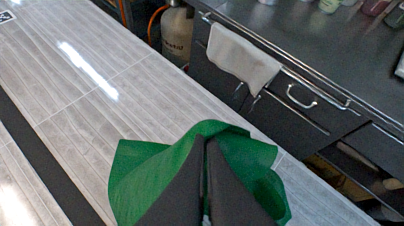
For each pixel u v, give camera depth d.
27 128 0.416
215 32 0.723
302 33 0.714
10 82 0.472
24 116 0.429
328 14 0.802
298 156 0.923
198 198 0.067
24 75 0.486
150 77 0.521
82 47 0.555
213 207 0.064
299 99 0.712
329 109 0.653
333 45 0.695
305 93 0.681
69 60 0.525
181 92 0.505
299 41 0.686
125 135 0.430
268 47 0.679
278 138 0.918
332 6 0.774
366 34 0.755
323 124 0.704
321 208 0.389
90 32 0.591
